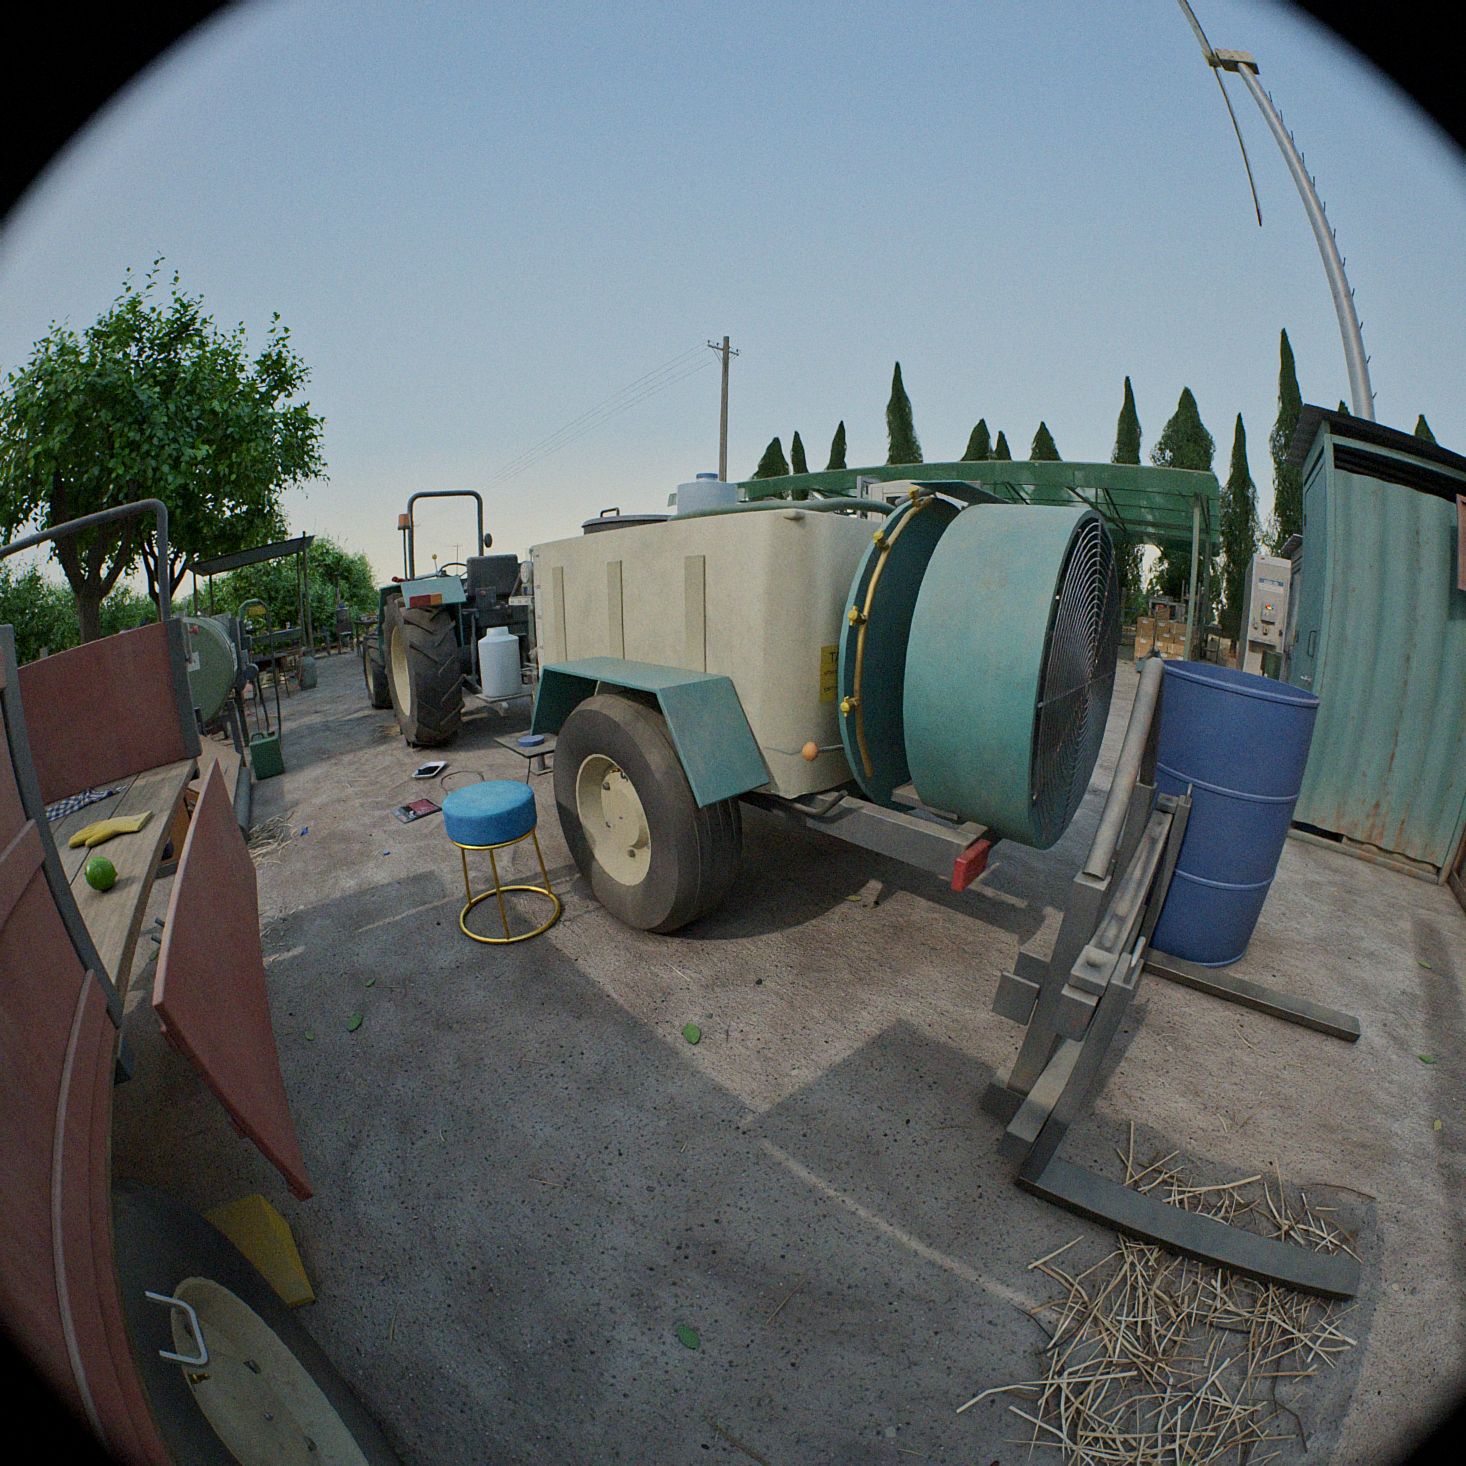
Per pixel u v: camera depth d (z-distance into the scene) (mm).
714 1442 456
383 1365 460
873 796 1570
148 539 6673
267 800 2725
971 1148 1014
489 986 1495
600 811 1879
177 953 484
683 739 1356
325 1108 974
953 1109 1123
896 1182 953
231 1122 439
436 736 3585
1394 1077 803
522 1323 624
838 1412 507
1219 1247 603
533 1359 561
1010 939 1737
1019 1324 617
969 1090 1172
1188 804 1339
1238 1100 967
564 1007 1445
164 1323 133
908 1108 1138
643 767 1486
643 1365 585
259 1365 260
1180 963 1455
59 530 649
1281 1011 1171
